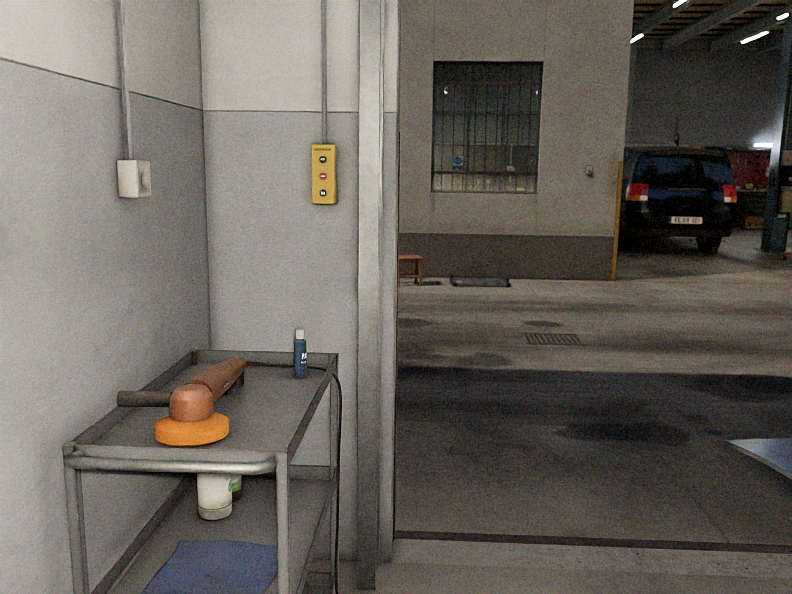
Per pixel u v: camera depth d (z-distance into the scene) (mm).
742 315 6783
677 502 2916
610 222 8687
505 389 4395
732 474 3194
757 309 7092
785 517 2800
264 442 1446
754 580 2365
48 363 1337
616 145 8521
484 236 8798
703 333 6000
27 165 1254
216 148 2225
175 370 1876
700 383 4574
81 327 1461
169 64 1915
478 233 8795
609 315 6701
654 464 3292
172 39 1933
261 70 2175
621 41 8309
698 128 17362
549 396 4270
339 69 2163
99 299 1539
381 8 2110
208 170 2238
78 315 1448
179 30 1984
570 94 8444
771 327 6269
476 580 2344
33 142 1271
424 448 3446
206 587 1523
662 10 13495
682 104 17282
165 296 1923
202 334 2245
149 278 1811
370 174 2047
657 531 2678
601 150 8540
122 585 1527
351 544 2442
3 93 1179
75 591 1368
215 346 2341
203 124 2210
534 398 4229
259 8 2143
